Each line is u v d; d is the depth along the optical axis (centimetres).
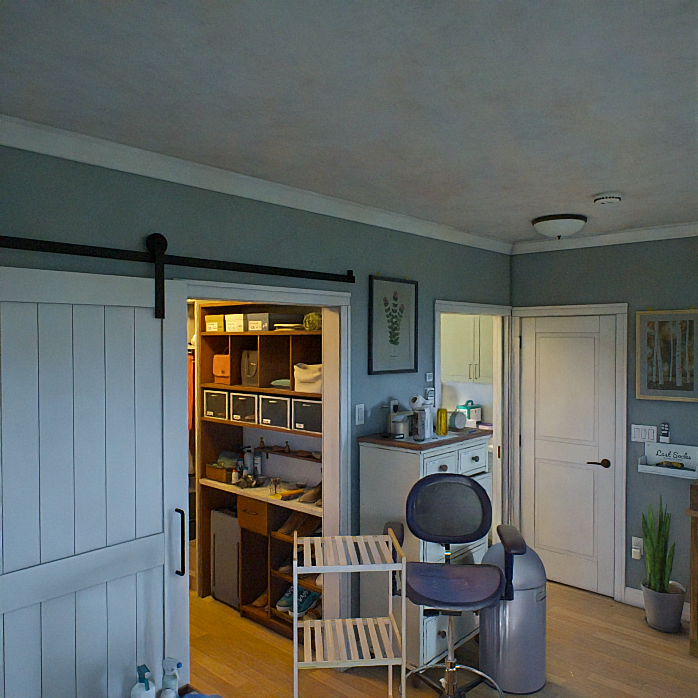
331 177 280.6
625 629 385.7
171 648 251.2
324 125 212.2
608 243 428.1
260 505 384.1
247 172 272.1
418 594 261.1
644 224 397.0
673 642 369.2
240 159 252.3
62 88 180.6
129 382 237.1
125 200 240.2
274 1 134.1
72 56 160.2
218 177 268.5
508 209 350.5
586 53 158.7
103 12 138.6
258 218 290.2
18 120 205.5
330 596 340.4
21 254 212.0
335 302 328.8
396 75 171.9
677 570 402.4
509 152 243.1
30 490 210.4
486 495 297.6
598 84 178.1
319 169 267.4
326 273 318.8
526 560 319.1
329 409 338.8
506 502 480.9
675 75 172.0
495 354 485.5
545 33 148.3
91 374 225.9
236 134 221.5
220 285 271.9
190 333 467.5
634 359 418.6
